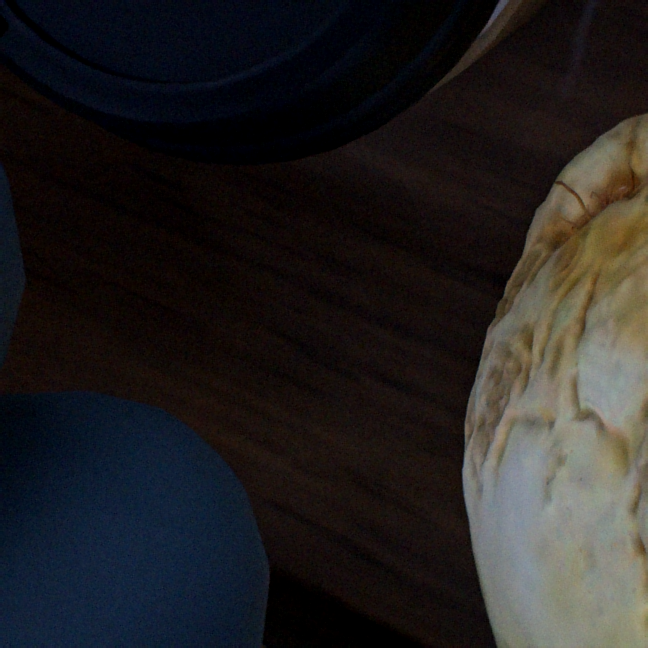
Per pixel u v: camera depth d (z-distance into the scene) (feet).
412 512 0.981
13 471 0.197
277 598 3.254
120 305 1.019
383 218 0.956
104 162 1.006
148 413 0.211
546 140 0.918
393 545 0.988
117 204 1.008
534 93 0.916
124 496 0.197
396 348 0.967
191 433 0.212
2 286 0.172
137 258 1.010
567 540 0.603
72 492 0.196
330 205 0.965
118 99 0.597
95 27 0.603
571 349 0.616
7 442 0.201
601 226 0.644
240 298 0.993
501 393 0.664
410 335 0.963
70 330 1.033
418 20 0.577
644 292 0.598
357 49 0.572
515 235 0.933
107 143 1.003
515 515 0.631
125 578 0.193
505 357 0.665
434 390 0.964
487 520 0.659
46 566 0.192
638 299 0.598
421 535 0.982
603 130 0.907
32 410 0.205
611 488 0.583
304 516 1.004
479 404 0.677
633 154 0.666
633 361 0.588
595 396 0.598
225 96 0.586
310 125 0.608
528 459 0.623
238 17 0.588
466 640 0.984
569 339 0.621
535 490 0.618
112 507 0.196
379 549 0.992
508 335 0.670
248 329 0.994
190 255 0.998
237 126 0.591
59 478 0.197
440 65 0.603
